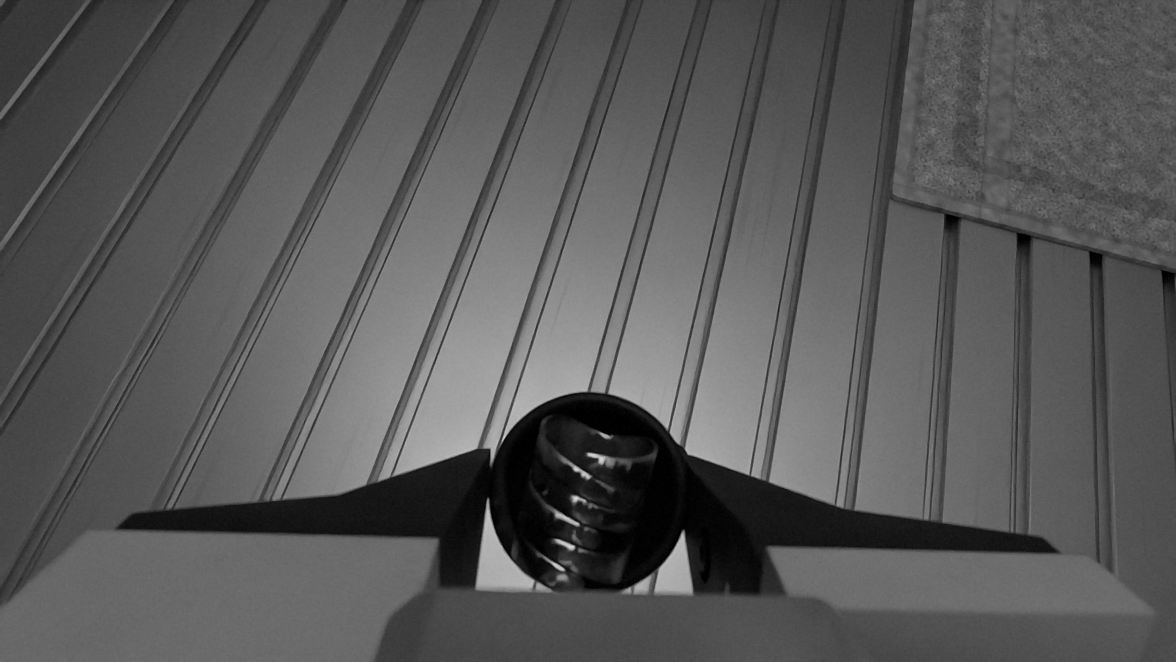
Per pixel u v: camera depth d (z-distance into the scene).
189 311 0.418
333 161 0.473
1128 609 0.079
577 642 0.052
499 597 0.056
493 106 0.494
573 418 0.140
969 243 0.486
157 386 0.399
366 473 0.391
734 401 0.427
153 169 0.457
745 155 0.499
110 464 0.381
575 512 0.121
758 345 0.442
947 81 0.536
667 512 0.139
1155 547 0.416
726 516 0.106
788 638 0.053
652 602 0.056
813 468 0.415
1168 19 0.584
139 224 0.436
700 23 0.558
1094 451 0.449
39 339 0.404
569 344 0.431
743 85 0.522
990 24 0.563
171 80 0.478
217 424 0.394
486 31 0.519
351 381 0.410
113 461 0.382
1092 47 0.564
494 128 0.487
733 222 0.475
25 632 0.068
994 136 0.519
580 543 0.121
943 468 0.424
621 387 0.424
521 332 0.445
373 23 0.513
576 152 0.486
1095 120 0.534
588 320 0.438
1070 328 0.467
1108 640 0.079
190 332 0.413
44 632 0.068
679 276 0.456
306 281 0.431
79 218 0.434
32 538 0.367
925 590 0.080
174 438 0.389
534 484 0.127
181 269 0.429
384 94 0.490
